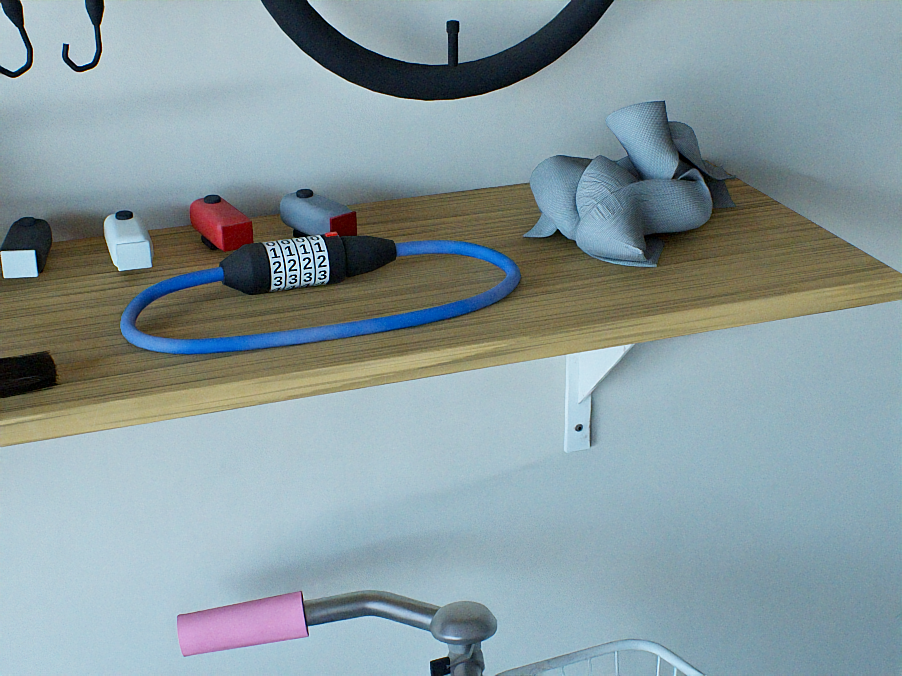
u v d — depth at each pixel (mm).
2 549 1306
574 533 1508
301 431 1362
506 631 1525
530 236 1217
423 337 1049
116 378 994
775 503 1583
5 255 1117
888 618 1701
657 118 1197
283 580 1414
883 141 1461
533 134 1332
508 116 1318
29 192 1201
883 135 1458
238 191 1260
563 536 1505
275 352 1029
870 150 1459
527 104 1319
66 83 1180
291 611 1290
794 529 1605
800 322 1507
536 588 1517
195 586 1384
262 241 1218
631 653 1591
